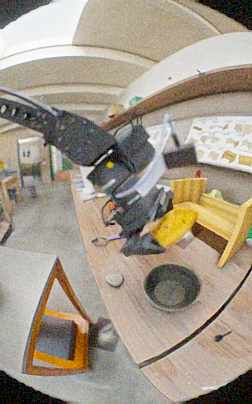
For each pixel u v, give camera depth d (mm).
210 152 508
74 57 779
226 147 438
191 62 469
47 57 627
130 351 110
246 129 350
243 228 242
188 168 818
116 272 272
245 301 144
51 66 967
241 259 271
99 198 797
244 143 360
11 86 1009
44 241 1534
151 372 63
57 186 4391
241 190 496
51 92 1554
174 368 63
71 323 470
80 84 1701
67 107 2599
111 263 321
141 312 189
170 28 377
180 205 430
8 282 238
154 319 172
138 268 304
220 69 239
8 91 88
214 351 69
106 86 1898
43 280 289
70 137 155
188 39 483
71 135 155
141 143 196
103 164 198
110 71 1417
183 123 713
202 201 494
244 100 325
